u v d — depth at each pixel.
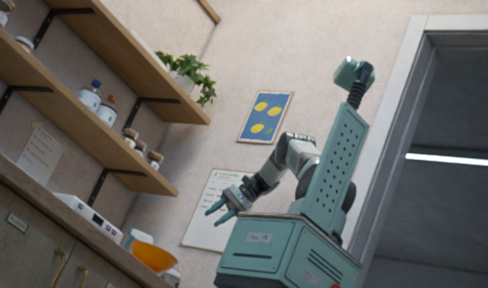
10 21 2.824
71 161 3.073
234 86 3.405
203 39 3.593
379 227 2.906
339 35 3.279
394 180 2.941
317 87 3.195
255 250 2.054
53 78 2.692
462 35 3.011
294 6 3.480
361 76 2.199
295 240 2.005
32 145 2.929
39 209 2.217
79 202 2.700
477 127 4.825
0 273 2.132
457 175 5.406
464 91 4.560
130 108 3.287
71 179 3.079
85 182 3.133
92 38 3.025
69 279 2.312
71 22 2.977
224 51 3.538
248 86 3.368
